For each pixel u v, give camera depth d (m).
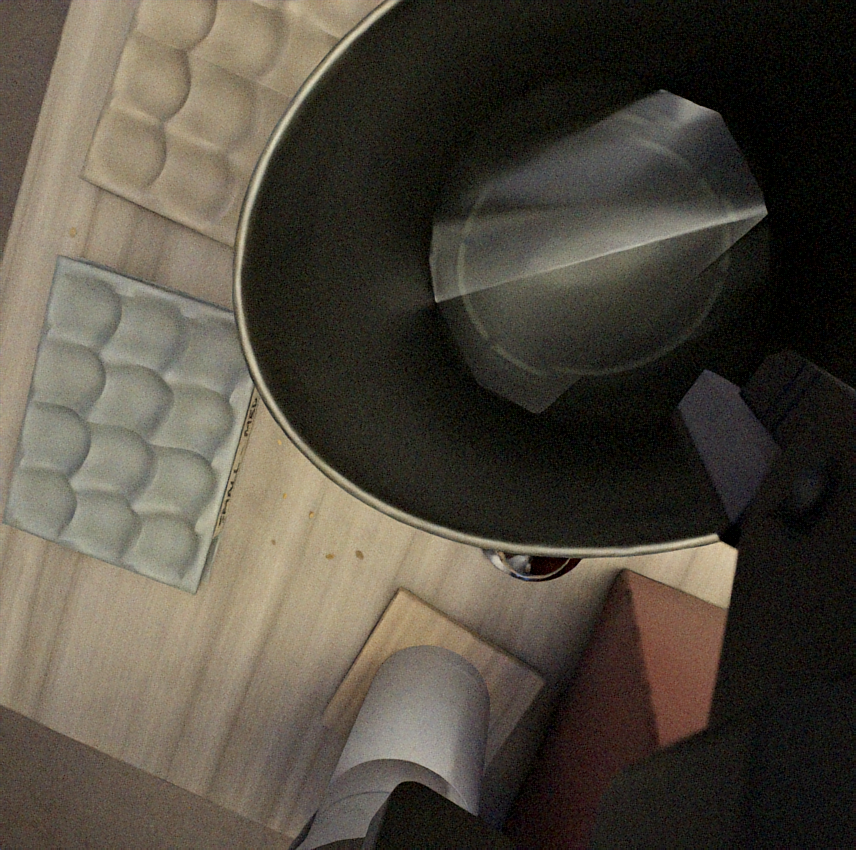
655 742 0.373
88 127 0.573
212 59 0.526
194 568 0.592
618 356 0.435
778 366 0.080
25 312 0.604
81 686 0.650
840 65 0.305
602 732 0.459
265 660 0.622
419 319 0.439
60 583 0.637
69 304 0.581
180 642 0.630
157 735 0.647
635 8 0.315
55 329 0.572
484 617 0.591
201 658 0.630
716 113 0.409
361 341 0.356
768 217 0.432
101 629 0.639
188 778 0.650
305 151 0.276
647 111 0.415
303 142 0.271
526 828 0.541
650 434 0.384
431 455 0.327
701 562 0.561
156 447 0.570
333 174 0.307
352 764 0.458
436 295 0.473
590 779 0.445
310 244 0.311
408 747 0.462
